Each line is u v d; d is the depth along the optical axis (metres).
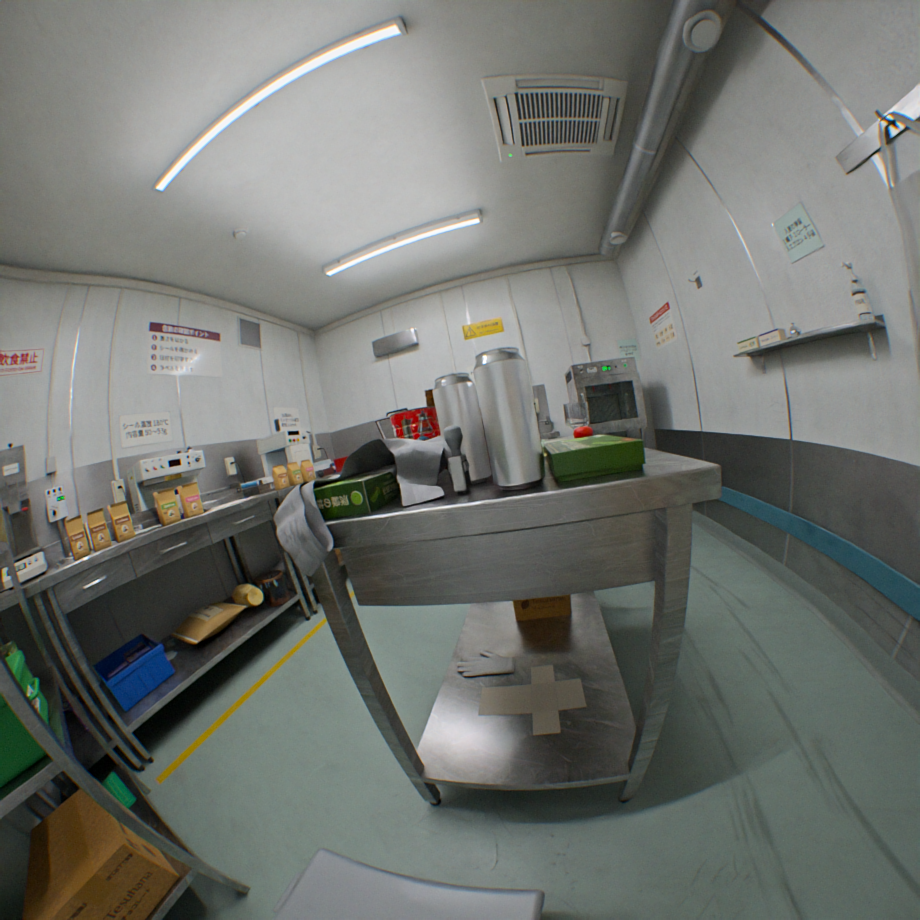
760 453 1.145
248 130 0.426
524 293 2.604
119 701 0.454
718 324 1.241
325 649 1.404
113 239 0.428
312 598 1.802
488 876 0.308
